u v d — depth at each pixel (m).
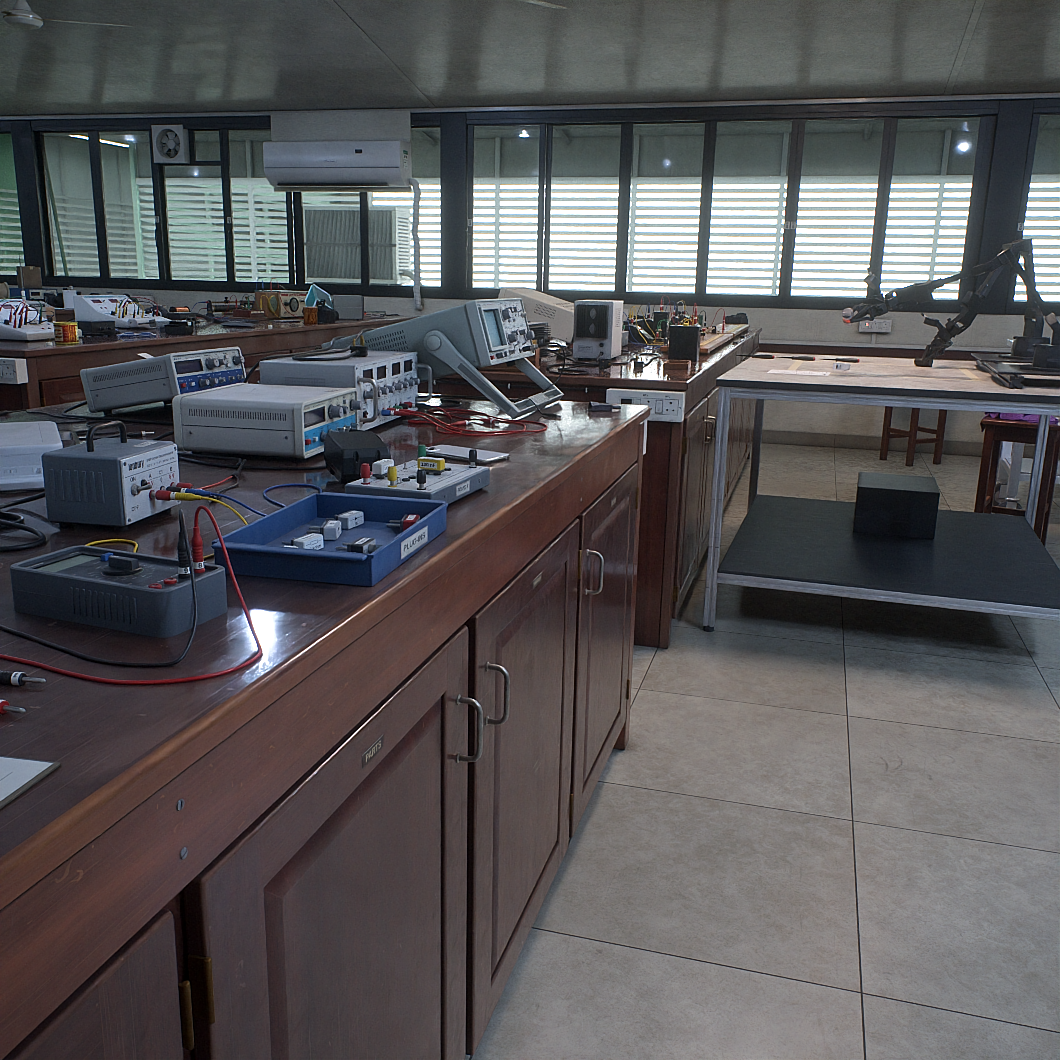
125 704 0.737
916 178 7.973
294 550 1.022
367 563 1.016
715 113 7.236
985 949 1.888
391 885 1.099
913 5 5.616
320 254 8.632
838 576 3.432
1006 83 6.557
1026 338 3.828
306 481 1.527
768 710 2.909
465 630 1.274
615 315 3.817
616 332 3.868
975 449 7.283
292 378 1.938
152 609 0.866
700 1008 1.717
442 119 7.767
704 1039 1.648
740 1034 1.661
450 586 1.211
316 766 0.910
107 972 0.643
